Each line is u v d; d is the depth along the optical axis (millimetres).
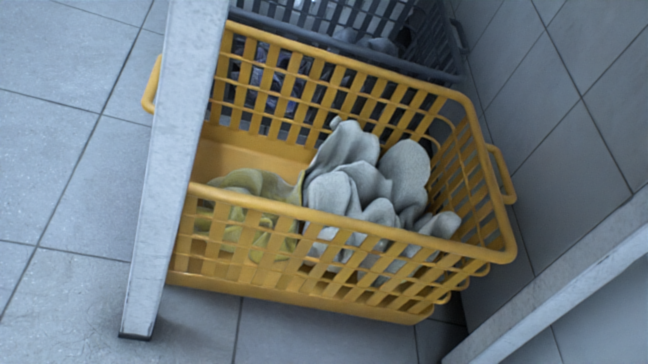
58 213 833
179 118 456
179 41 402
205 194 626
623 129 718
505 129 992
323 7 1296
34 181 856
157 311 769
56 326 724
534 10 999
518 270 856
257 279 798
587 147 774
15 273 752
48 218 822
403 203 953
